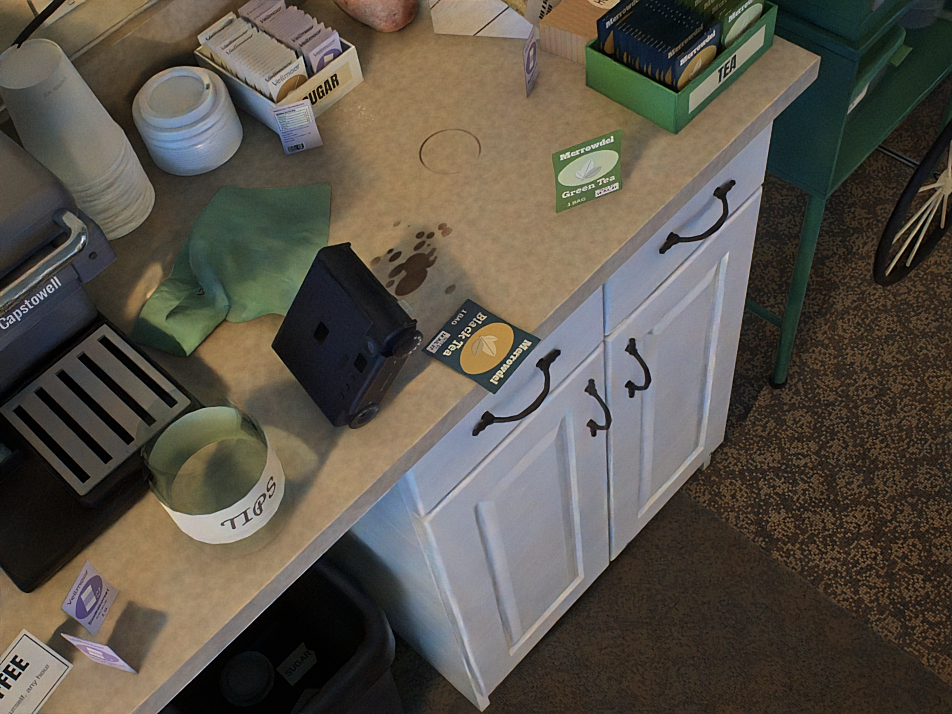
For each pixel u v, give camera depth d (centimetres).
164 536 89.8
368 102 113.8
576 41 111.0
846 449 184.4
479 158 107.8
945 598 169.2
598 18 111.1
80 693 83.6
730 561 176.5
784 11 133.4
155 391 94.6
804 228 157.9
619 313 116.3
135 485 90.3
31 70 95.2
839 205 211.6
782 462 184.5
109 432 90.8
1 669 79.9
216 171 111.2
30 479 91.7
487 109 111.2
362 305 86.1
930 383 189.0
